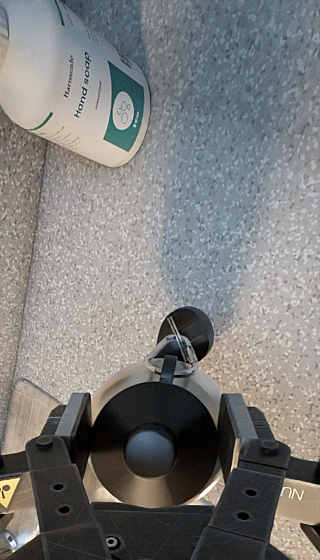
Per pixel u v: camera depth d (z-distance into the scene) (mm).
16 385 555
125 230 406
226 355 378
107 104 329
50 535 84
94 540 82
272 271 339
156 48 352
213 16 325
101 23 374
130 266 412
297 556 389
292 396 354
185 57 341
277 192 325
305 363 342
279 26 304
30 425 563
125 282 420
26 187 438
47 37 283
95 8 374
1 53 280
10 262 467
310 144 307
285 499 123
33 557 91
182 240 376
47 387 527
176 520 99
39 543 94
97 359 467
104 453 164
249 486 100
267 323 351
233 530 87
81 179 421
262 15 308
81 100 313
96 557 79
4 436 607
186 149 356
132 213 397
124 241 410
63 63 292
